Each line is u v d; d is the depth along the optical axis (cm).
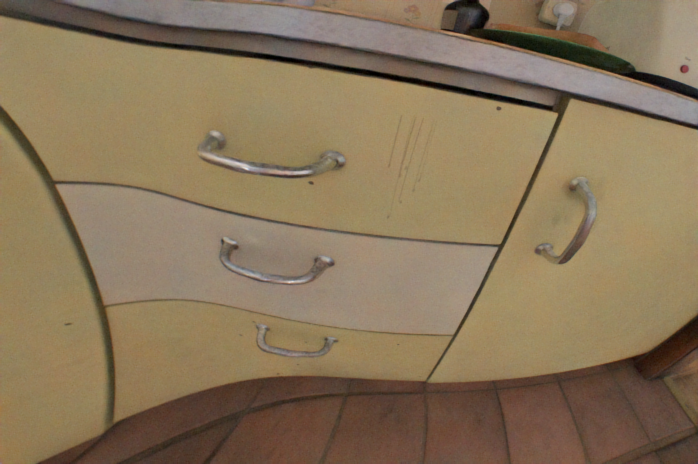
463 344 35.0
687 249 35.8
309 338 30.0
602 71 22.5
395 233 25.5
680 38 31.4
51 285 20.6
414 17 58.7
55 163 16.8
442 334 33.1
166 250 21.5
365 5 55.8
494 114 23.1
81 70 14.9
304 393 38.2
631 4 37.1
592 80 22.3
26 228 18.3
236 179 20.8
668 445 42.2
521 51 20.8
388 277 27.4
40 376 24.3
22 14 15.2
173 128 18.0
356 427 35.7
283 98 19.5
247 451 33.1
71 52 14.5
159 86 16.5
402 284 28.1
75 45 14.4
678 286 40.1
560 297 33.8
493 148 24.2
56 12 15.0
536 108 23.7
